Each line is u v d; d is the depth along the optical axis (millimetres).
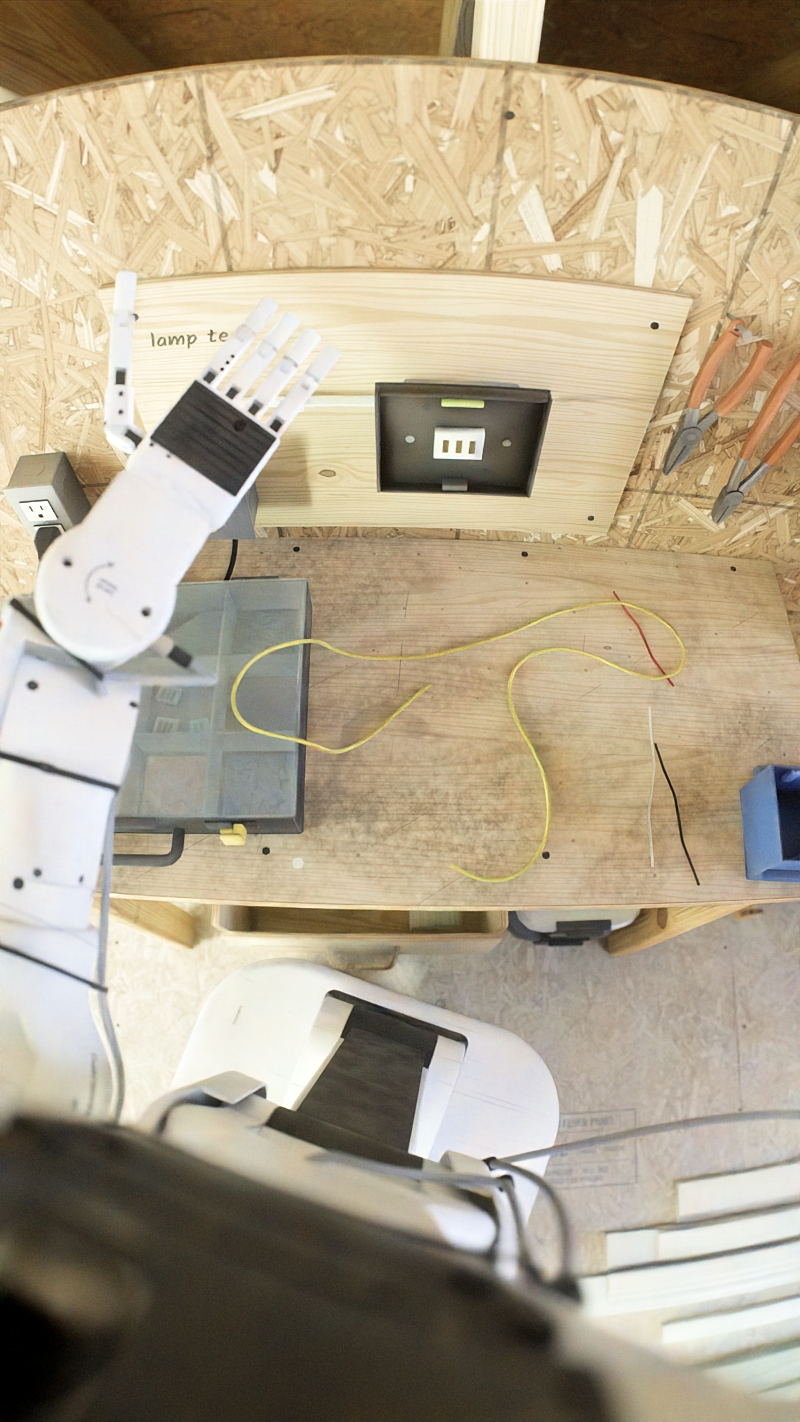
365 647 731
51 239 429
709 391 577
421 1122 791
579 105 352
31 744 373
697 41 827
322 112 361
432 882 636
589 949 1314
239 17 826
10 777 370
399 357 550
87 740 387
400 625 743
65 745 381
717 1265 1043
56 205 403
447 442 599
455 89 347
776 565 810
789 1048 1235
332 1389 65
